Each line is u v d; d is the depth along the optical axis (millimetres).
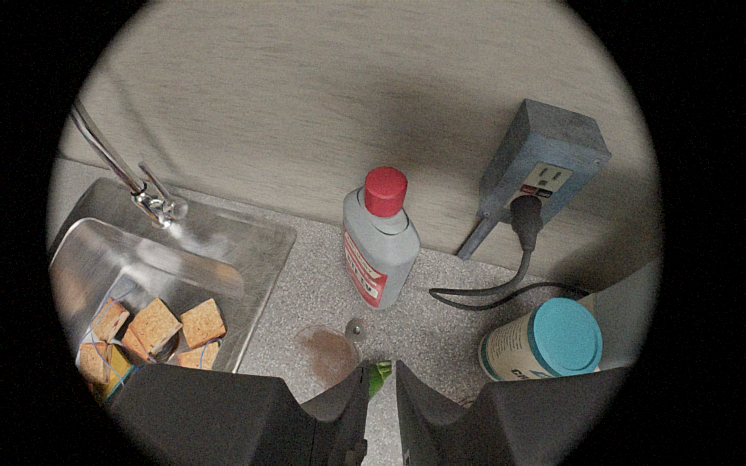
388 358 358
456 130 272
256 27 234
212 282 539
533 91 215
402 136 298
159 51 277
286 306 393
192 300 564
